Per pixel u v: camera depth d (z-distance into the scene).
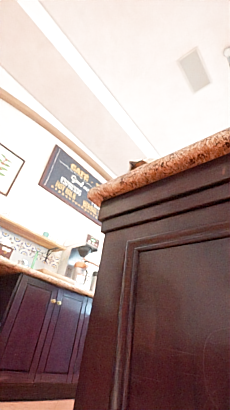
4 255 2.038
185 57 3.059
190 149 0.562
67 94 3.295
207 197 0.520
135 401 0.400
